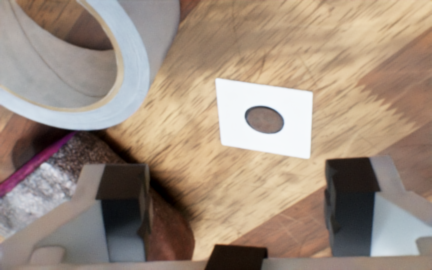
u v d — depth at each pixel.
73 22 0.362
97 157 0.403
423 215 0.134
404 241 0.138
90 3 0.287
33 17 0.367
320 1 0.309
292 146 0.382
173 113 0.392
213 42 0.345
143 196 0.151
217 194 0.437
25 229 0.135
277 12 0.320
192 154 0.414
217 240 0.476
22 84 0.348
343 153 0.377
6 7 0.356
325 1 0.308
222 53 0.348
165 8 0.315
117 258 0.152
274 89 0.355
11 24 0.358
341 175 0.149
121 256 0.152
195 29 0.342
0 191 0.416
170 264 0.112
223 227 0.462
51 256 0.126
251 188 0.423
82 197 0.146
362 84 0.337
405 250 0.139
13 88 0.345
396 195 0.141
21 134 0.449
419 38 0.309
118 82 0.317
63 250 0.128
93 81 0.352
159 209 0.420
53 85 0.354
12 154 0.469
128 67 0.308
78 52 0.371
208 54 0.351
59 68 0.361
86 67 0.362
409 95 0.334
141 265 0.112
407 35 0.309
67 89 0.352
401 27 0.307
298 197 0.416
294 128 0.371
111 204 0.146
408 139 0.356
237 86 0.360
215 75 0.361
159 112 0.395
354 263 0.110
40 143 0.450
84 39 0.369
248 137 0.387
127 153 0.432
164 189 0.449
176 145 0.412
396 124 0.350
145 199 0.162
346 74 0.336
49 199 0.390
